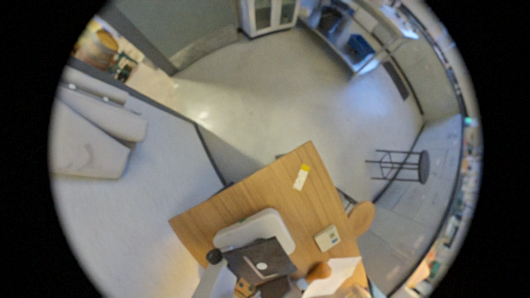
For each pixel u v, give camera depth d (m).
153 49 0.623
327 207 0.306
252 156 1.061
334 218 0.304
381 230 0.608
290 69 1.109
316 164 0.312
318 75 1.109
